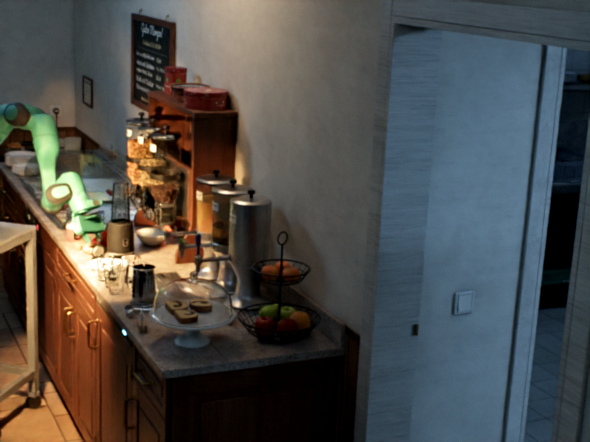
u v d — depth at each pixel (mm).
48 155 4350
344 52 3356
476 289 3553
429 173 3205
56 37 6941
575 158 7340
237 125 4285
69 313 4429
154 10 5258
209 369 3279
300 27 3655
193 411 3310
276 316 3613
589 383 2348
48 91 7009
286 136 3829
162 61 5142
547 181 3548
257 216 3722
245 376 3353
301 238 3763
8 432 4703
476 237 3496
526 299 3640
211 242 3957
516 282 3621
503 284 3598
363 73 3246
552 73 3441
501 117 3416
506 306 3629
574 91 7218
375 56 3168
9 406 4970
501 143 3443
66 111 7095
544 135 3491
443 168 3368
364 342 3323
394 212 3186
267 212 3747
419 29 3062
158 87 5233
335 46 3413
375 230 3207
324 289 3611
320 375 3478
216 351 3391
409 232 3229
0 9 6743
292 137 3780
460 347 3587
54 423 4815
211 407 3329
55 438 4667
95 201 4366
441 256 3454
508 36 2518
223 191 3881
